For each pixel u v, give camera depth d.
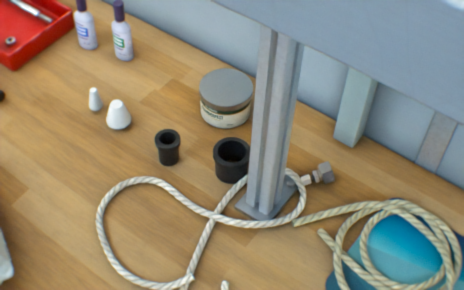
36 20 1.177
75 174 0.936
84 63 1.103
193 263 0.834
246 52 1.079
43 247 0.847
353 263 0.839
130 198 0.912
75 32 1.162
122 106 0.971
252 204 0.899
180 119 1.021
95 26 1.175
